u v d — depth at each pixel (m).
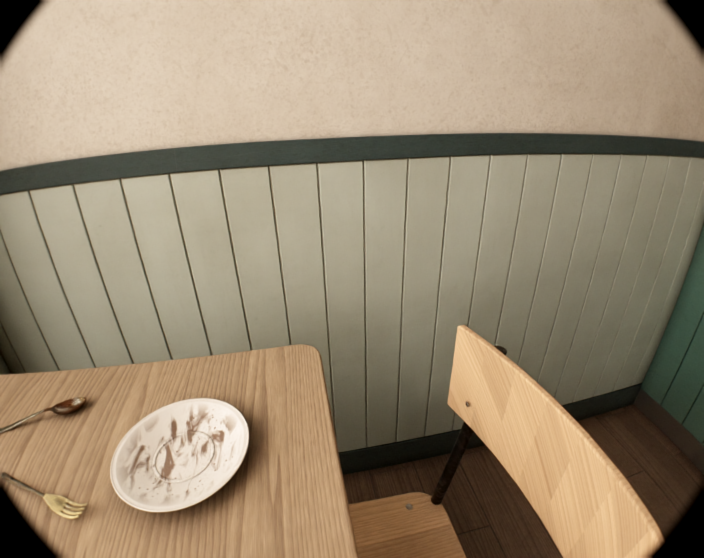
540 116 0.754
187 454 0.375
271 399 0.459
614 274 0.993
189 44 0.579
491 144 0.753
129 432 0.383
